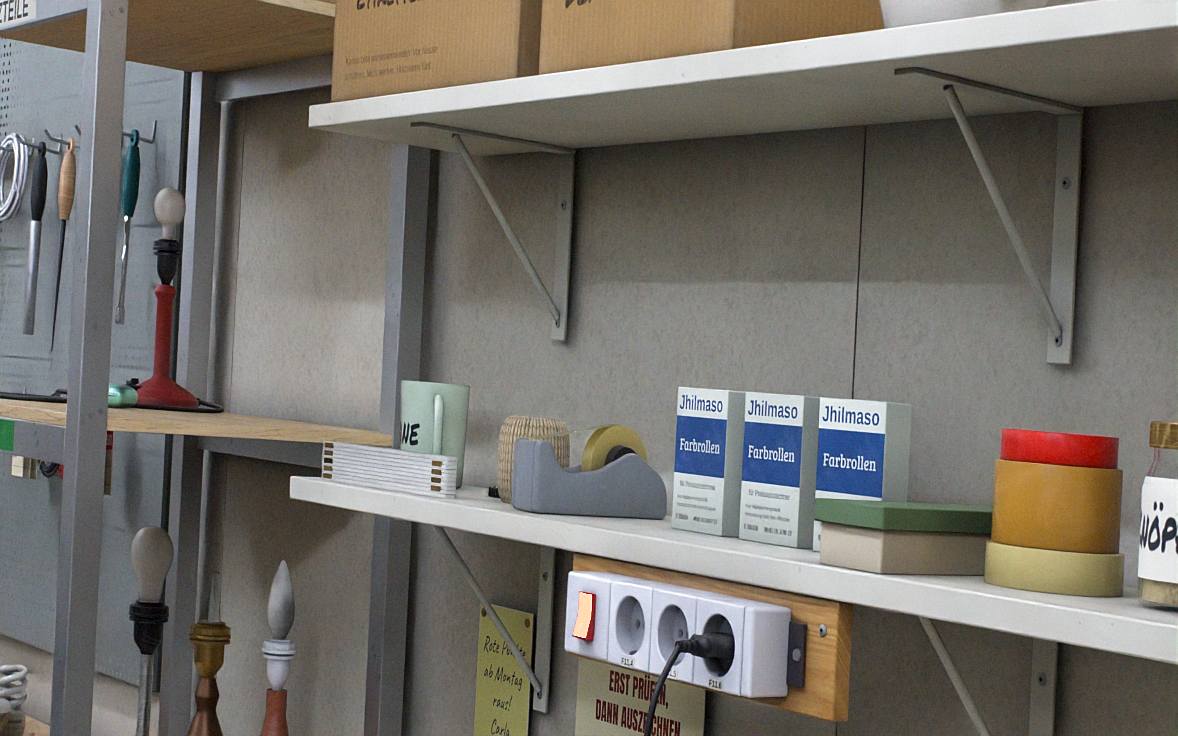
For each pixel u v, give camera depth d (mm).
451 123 2077
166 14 2415
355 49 2157
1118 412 1623
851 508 1523
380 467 2120
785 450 1725
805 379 1915
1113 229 1635
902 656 1799
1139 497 1603
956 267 1769
